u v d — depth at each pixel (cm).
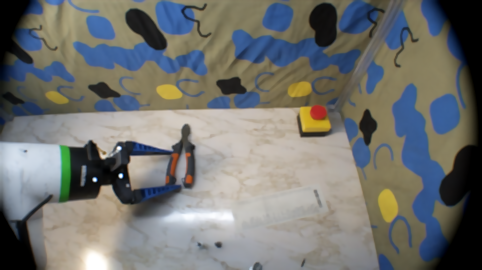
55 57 44.8
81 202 50.2
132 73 50.6
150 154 50.2
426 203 30.2
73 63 46.8
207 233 46.5
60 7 34.5
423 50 30.2
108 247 44.9
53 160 30.4
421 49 30.6
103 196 51.0
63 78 50.9
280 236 45.8
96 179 34.8
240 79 52.9
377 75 43.4
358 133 52.0
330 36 41.9
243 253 44.2
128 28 39.9
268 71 50.6
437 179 28.3
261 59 47.4
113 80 52.5
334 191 50.4
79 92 56.0
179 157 56.0
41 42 40.7
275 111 62.9
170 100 59.9
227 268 42.8
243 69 50.0
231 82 53.8
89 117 63.6
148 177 53.4
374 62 44.1
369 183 47.1
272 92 57.2
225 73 51.1
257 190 51.1
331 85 54.7
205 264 43.3
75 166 32.6
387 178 40.7
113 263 43.2
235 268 42.8
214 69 50.0
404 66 35.0
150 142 58.6
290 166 54.0
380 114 43.0
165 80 53.0
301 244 44.7
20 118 64.7
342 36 41.7
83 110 63.4
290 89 56.2
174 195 51.0
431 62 28.8
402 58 35.4
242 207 49.1
